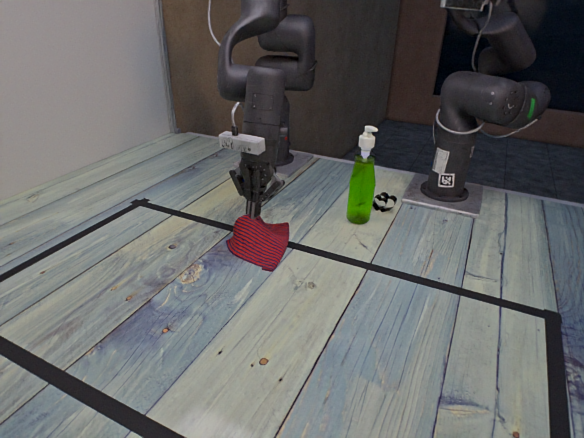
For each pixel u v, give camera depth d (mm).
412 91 4820
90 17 1136
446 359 594
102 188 1102
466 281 759
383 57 4358
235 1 1854
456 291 732
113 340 619
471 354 602
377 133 4586
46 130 1099
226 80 787
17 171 1052
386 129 4730
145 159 1299
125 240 871
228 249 843
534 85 1065
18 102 1013
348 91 3586
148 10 1317
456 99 923
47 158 1121
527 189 3296
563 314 680
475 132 963
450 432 492
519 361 590
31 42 1005
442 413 515
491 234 911
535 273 782
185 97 1712
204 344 615
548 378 563
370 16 3641
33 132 1067
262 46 1080
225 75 785
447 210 999
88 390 539
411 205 1033
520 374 570
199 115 1824
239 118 2123
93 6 1136
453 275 775
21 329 635
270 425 499
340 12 2996
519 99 873
